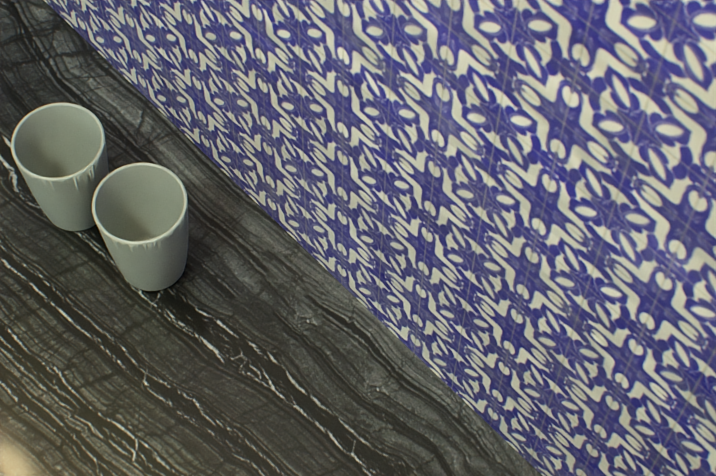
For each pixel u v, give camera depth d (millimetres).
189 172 1363
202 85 1262
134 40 1325
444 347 1209
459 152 963
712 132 732
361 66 995
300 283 1307
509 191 943
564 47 787
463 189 993
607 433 1063
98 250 1320
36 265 1311
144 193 1272
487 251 1026
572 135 838
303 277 1310
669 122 755
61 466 1217
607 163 828
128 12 1290
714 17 675
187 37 1217
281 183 1263
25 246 1321
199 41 1201
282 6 1033
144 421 1239
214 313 1290
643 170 803
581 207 883
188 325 1284
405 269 1167
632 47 739
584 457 1125
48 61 1424
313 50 1039
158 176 1248
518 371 1119
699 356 886
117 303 1294
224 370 1263
